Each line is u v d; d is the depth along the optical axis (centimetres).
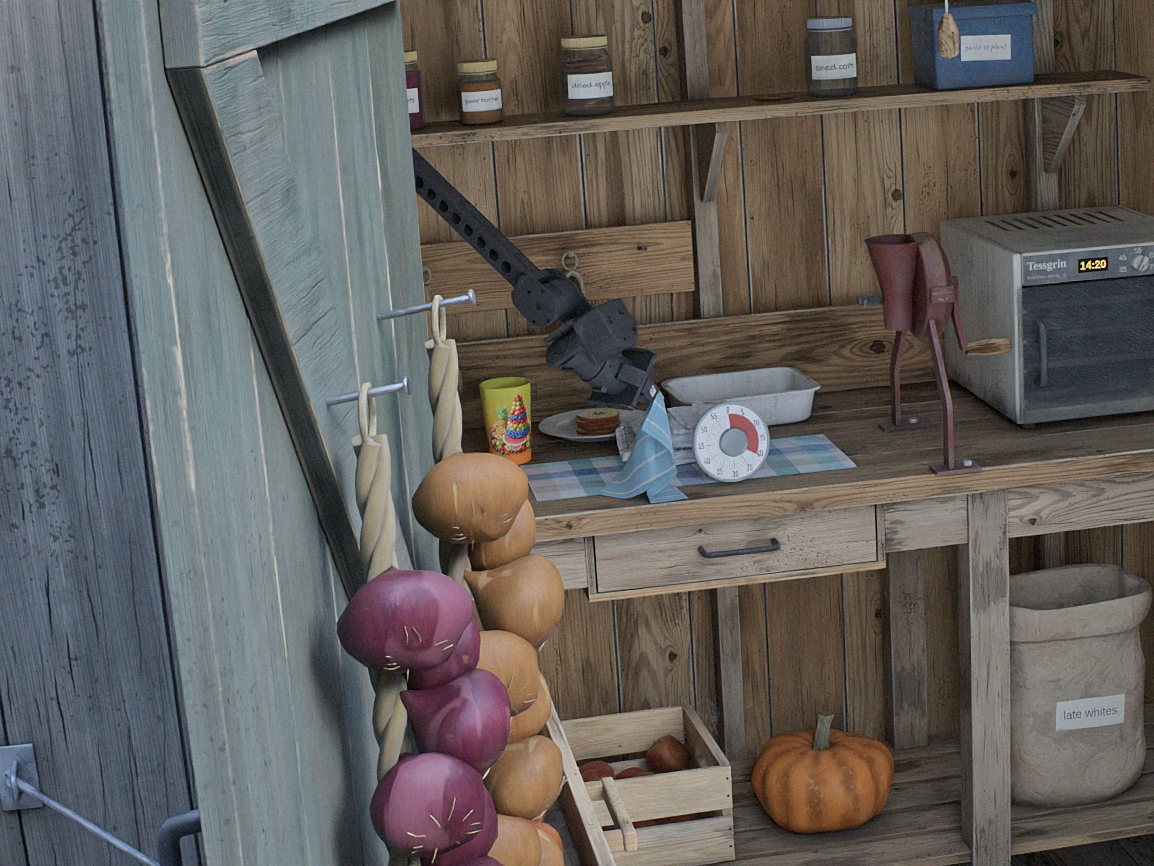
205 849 101.6
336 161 128.9
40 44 152.3
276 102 114.6
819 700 390.0
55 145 154.2
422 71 352.7
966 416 346.7
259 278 104.9
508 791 142.9
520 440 336.6
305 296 111.9
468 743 117.1
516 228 361.3
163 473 96.8
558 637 379.8
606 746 361.5
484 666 138.5
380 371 139.5
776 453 332.3
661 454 309.8
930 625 389.6
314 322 113.7
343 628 113.8
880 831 347.7
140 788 166.9
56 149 154.3
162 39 93.9
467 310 355.6
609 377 303.6
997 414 346.5
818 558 321.2
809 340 365.2
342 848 122.3
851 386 368.3
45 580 161.8
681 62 355.6
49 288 156.6
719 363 364.0
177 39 93.8
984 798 334.7
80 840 167.3
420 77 337.5
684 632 383.0
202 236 99.6
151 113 92.6
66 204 155.3
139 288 94.7
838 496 314.7
